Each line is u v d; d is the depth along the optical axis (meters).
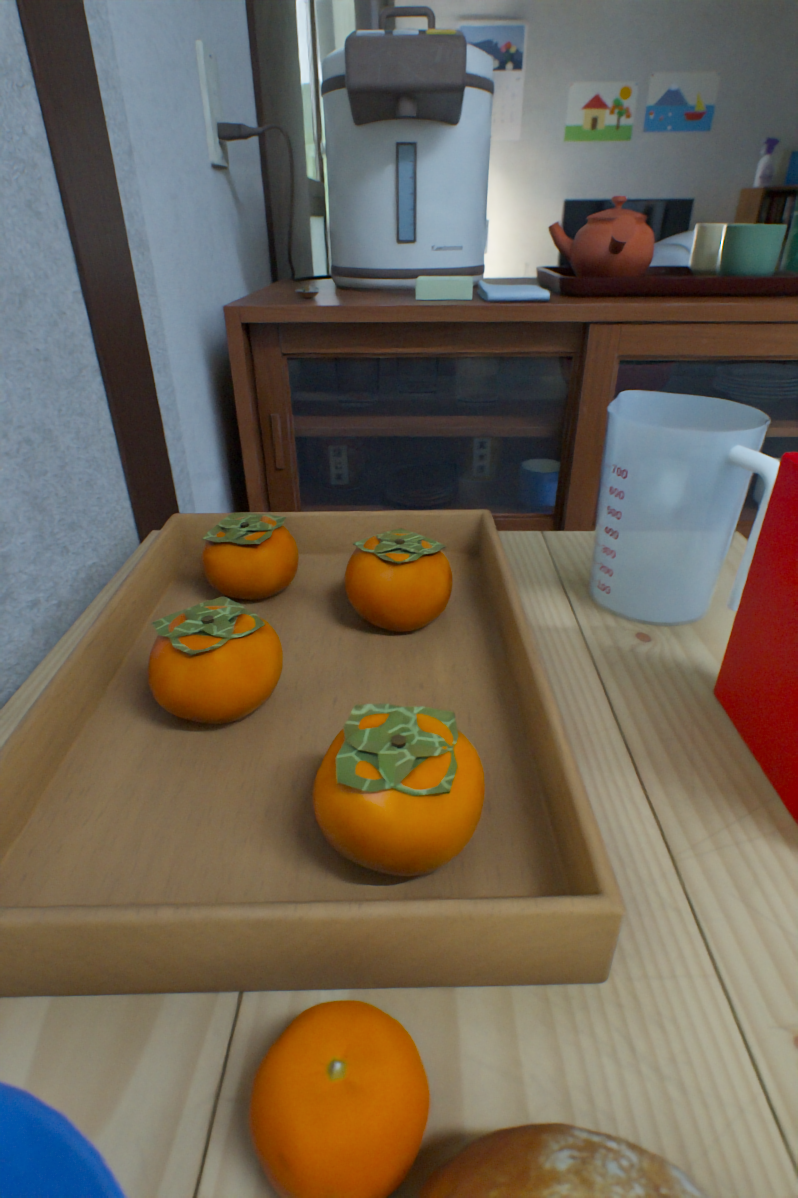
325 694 0.386
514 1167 0.161
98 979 0.239
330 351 0.764
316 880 0.278
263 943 0.230
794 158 3.679
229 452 0.887
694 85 3.606
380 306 0.715
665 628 0.461
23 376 0.420
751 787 0.333
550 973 0.243
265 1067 0.196
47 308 0.447
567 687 0.404
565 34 3.505
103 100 0.525
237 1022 0.237
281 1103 0.186
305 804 0.314
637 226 0.804
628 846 0.302
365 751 0.267
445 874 0.280
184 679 0.333
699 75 3.583
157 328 0.638
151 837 0.297
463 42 0.656
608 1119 0.211
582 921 0.227
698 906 0.276
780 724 0.323
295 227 1.297
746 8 3.442
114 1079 0.221
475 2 3.445
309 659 0.417
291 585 0.501
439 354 0.768
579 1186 0.153
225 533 0.465
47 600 0.449
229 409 0.886
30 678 0.414
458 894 0.272
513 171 3.818
